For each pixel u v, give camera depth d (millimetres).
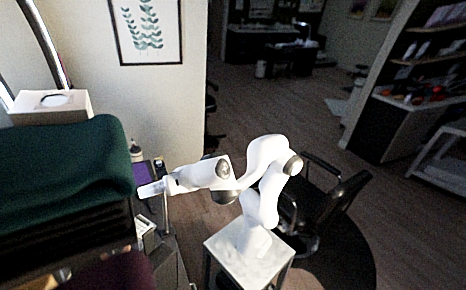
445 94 3093
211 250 1426
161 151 2362
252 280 1305
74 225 367
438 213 2795
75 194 352
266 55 6305
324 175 3159
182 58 1957
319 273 2054
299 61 6719
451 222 2715
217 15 7424
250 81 6107
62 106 511
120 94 1927
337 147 3765
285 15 7638
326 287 1970
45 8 1531
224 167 741
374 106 3266
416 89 3051
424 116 3092
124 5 1643
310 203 2072
